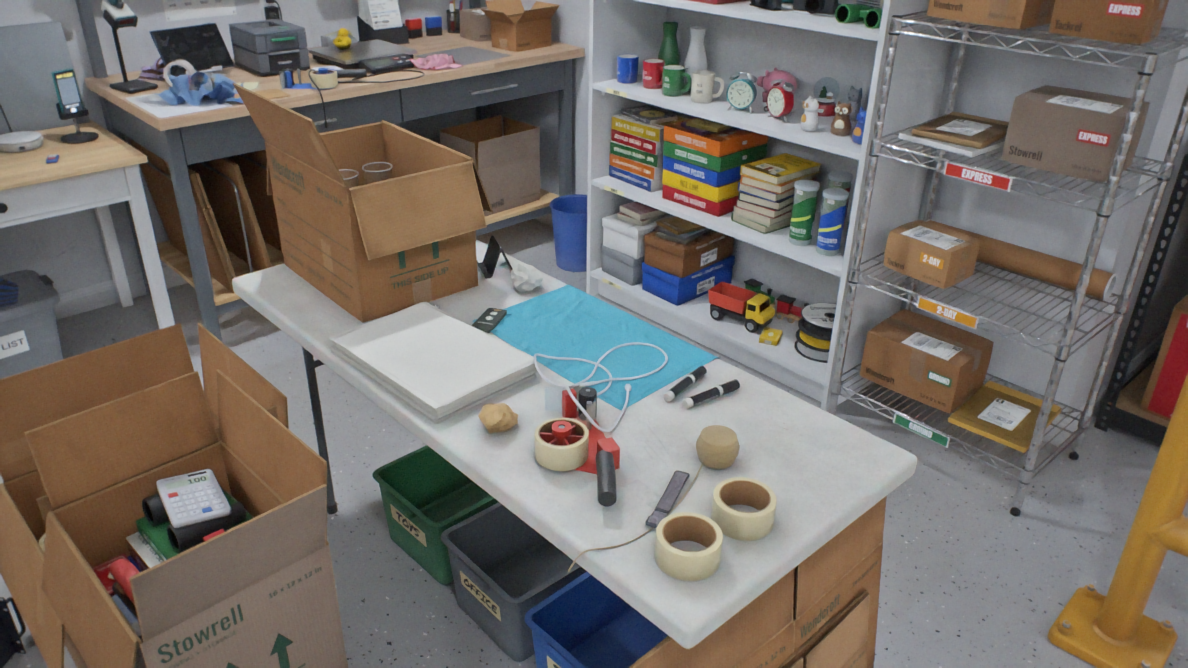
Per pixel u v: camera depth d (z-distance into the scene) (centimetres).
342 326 199.5
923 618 223.3
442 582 231.0
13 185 277.5
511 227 450.4
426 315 197.0
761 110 306.5
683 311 344.0
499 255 220.6
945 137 247.3
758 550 137.0
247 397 163.5
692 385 179.0
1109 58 244.6
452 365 178.1
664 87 321.8
